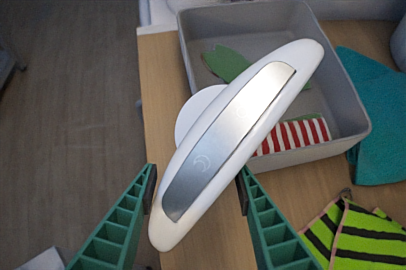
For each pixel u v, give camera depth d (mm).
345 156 386
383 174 355
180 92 425
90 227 1173
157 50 459
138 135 1368
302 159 353
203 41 462
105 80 1503
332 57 383
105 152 1326
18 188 1230
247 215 125
